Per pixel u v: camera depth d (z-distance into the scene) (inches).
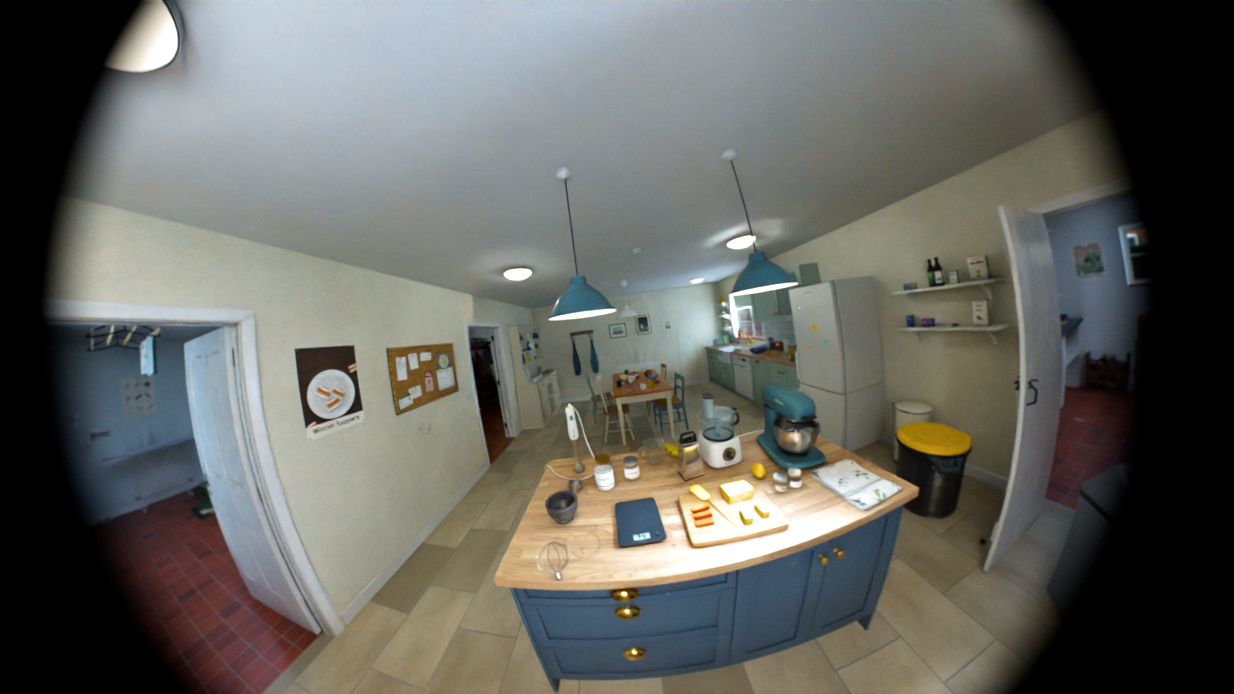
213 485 25.03
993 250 29.50
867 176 42.53
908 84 17.18
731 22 15.71
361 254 51.72
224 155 13.53
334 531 36.31
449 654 27.90
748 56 19.32
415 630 31.55
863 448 68.85
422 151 27.71
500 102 23.58
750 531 24.10
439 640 30.46
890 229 59.97
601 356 220.17
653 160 39.28
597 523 31.99
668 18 15.85
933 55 11.97
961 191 34.38
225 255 24.62
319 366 44.03
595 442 130.26
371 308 62.39
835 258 87.89
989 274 30.63
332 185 27.18
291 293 38.71
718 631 22.03
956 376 42.11
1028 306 16.13
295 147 18.48
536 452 125.52
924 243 48.96
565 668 23.35
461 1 12.06
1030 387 15.14
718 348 189.85
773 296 123.15
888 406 66.85
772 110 27.21
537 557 26.21
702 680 22.26
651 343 217.79
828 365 76.04
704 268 144.57
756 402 139.87
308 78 12.51
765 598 22.15
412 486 64.25
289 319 37.92
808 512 24.44
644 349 218.00
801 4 12.50
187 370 26.32
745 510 26.79
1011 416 25.73
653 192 50.56
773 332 142.97
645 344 218.09
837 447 35.31
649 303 219.08
